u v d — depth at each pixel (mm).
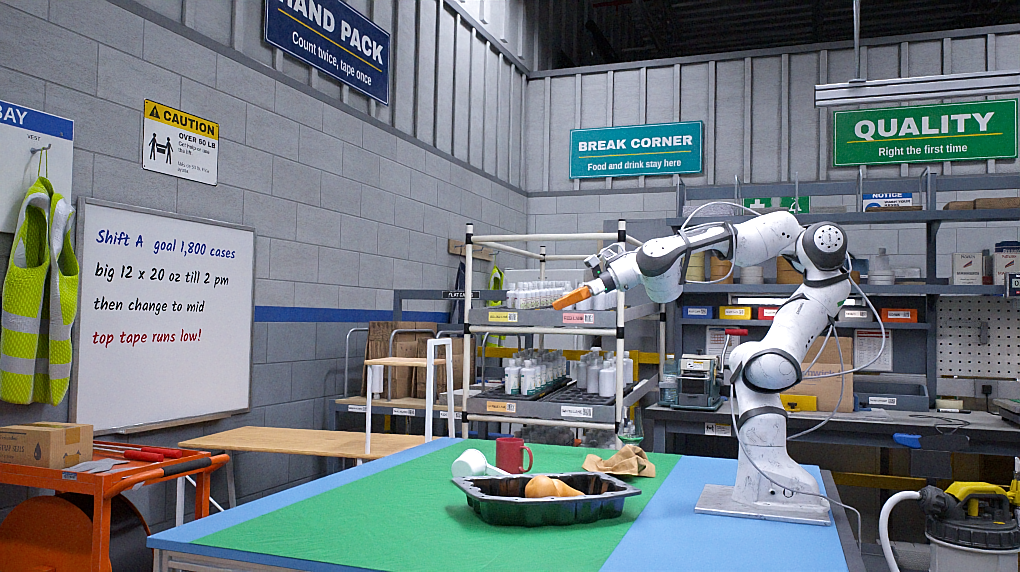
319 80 4187
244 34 3621
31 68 2588
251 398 3609
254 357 3655
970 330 3593
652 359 4176
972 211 3316
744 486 1870
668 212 6825
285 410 3878
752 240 1924
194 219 3263
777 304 3898
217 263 3401
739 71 6690
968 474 3752
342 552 1454
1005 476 3782
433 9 5479
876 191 3755
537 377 3412
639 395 3595
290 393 3915
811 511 1797
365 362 2881
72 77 2733
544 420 3211
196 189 3298
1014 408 2916
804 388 3325
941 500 2545
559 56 8238
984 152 5984
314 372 4108
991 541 2462
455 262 5781
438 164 5500
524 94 7214
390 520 1689
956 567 2511
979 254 3398
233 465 3523
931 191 3659
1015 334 3529
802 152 6480
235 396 3514
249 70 3610
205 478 2379
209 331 3357
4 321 2415
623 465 2183
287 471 3896
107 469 2210
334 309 4280
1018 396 3503
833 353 3290
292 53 3917
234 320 3505
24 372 2438
